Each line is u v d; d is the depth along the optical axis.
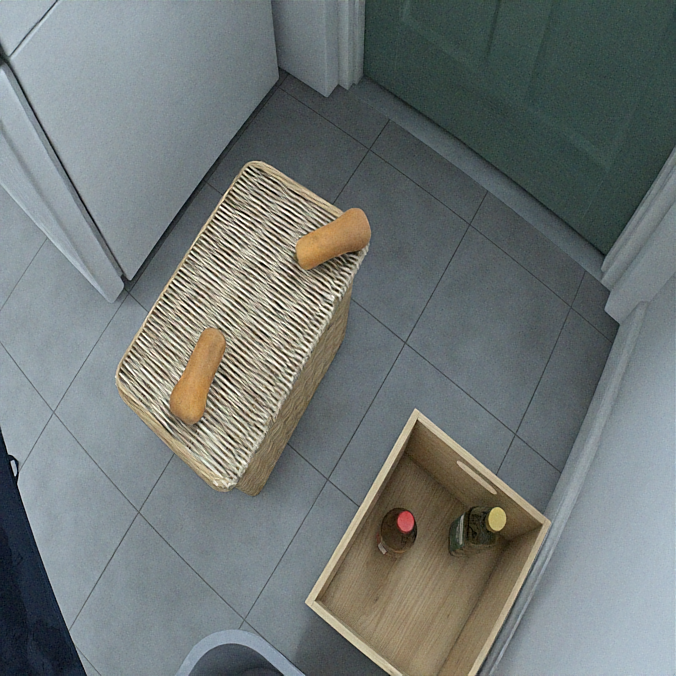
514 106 1.237
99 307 1.338
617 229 1.256
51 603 1.125
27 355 1.304
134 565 1.158
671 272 1.063
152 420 0.918
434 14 1.223
